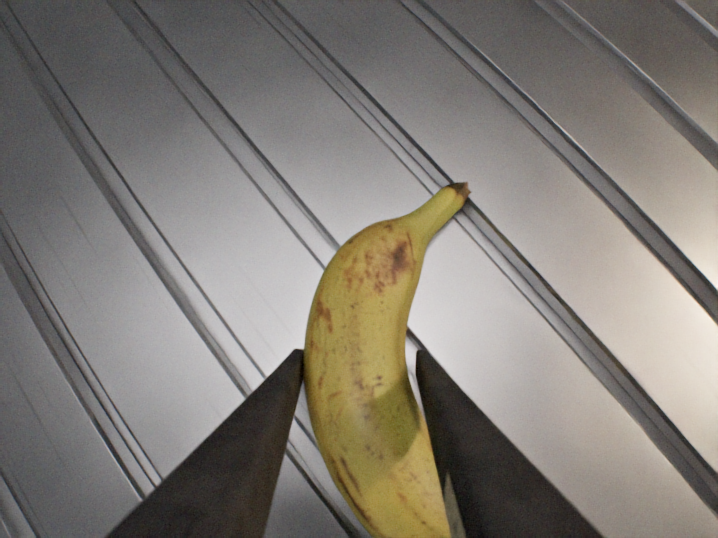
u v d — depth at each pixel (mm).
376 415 143
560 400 170
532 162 194
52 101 222
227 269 185
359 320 151
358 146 197
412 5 223
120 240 189
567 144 199
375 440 140
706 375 171
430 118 200
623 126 198
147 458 169
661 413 169
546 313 190
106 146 201
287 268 185
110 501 164
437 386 134
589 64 206
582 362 173
